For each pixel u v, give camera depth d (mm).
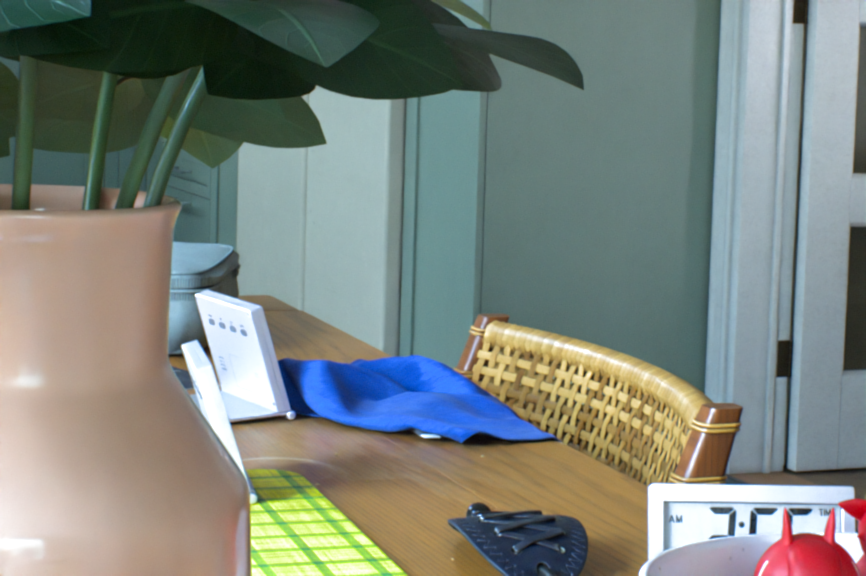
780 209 4923
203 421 580
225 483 566
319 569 1094
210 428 583
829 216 4938
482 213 4750
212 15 489
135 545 532
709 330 4988
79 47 464
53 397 540
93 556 526
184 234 7066
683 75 4924
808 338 4948
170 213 563
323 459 1375
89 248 541
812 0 4892
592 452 1631
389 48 502
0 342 537
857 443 5027
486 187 4747
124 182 551
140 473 541
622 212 4893
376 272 5215
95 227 541
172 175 7186
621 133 4872
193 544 546
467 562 1128
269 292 6002
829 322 4965
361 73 494
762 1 4865
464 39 524
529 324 4823
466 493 1291
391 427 1457
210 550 552
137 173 550
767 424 4964
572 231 4845
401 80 498
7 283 536
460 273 4849
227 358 1541
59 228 536
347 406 1494
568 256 4847
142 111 676
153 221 555
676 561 838
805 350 4948
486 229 4756
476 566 1120
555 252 4832
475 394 1550
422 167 5058
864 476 4978
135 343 556
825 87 4901
